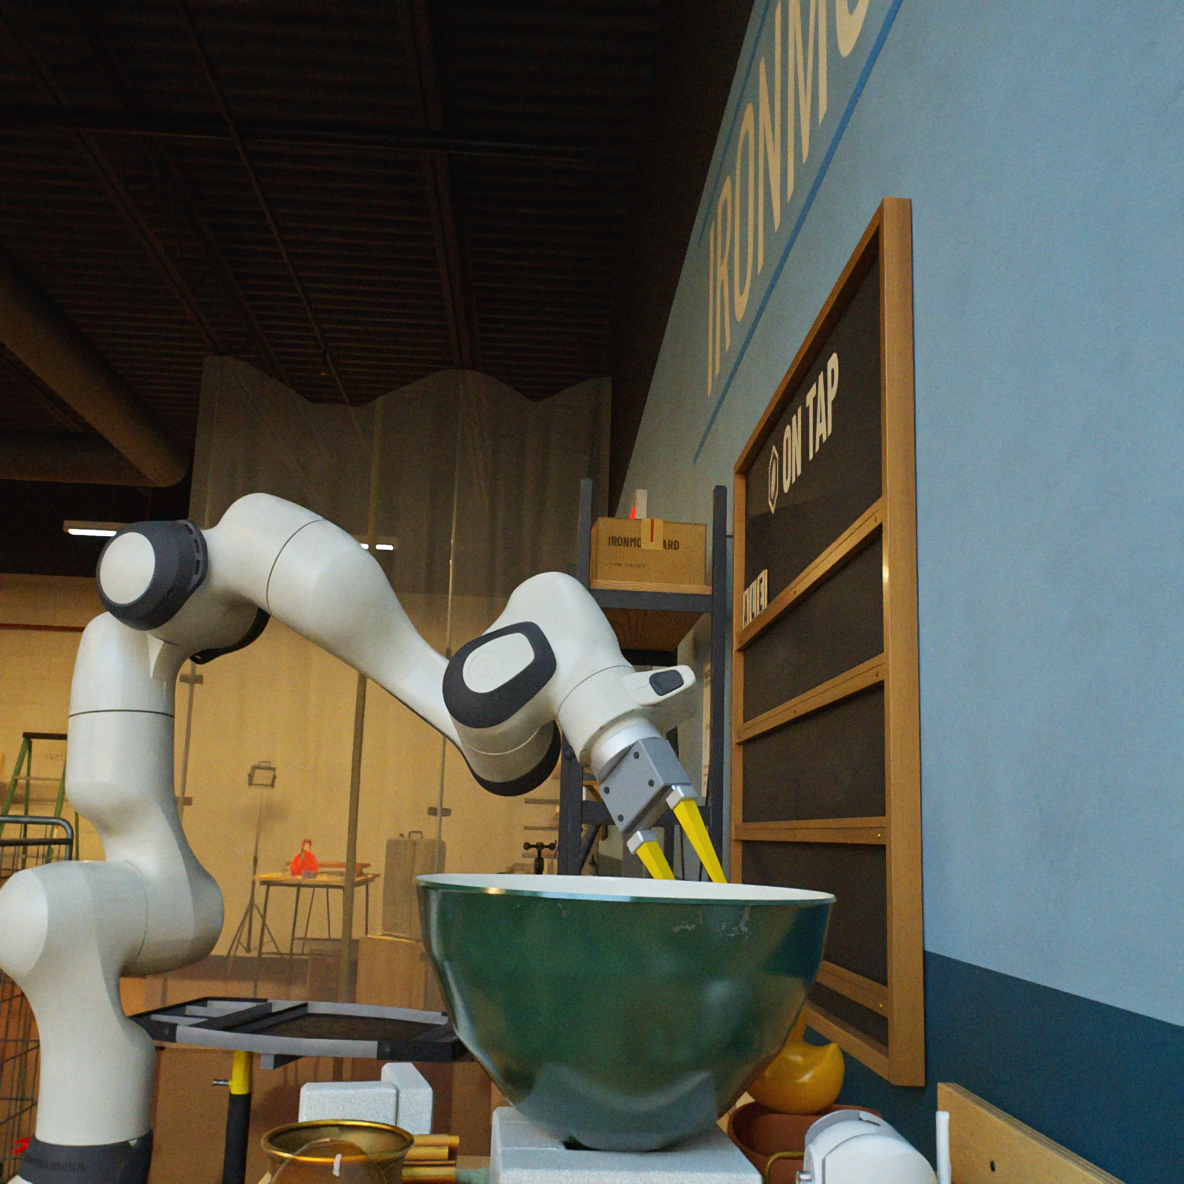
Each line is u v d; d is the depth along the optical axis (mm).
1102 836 833
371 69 5346
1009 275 1043
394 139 4751
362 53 5201
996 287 1072
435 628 10898
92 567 10862
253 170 4914
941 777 1165
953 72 1213
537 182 6155
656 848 1075
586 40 5081
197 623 1251
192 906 1265
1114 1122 800
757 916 722
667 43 4492
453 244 5831
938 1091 1080
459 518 11085
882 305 1319
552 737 1197
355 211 6536
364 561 1215
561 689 1112
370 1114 882
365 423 9954
